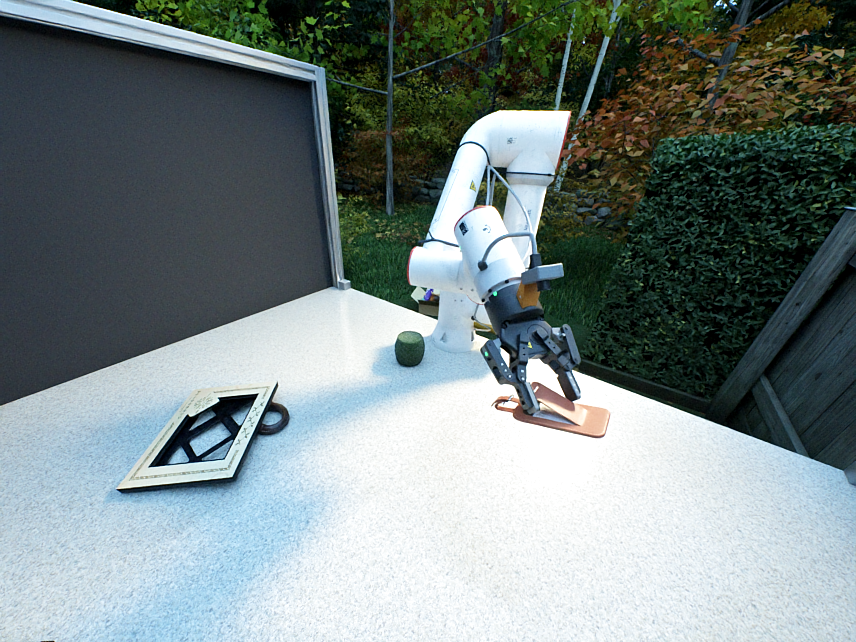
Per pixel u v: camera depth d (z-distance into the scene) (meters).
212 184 0.884
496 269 0.429
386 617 0.404
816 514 0.547
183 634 0.380
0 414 0.669
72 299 0.730
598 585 0.444
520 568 0.459
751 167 1.601
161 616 0.394
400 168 7.839
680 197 1.735
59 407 0.695
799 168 1.468
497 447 0.652
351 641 0.382
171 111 0.760
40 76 0.588
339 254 1.304
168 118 0.760
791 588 0.446
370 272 3.883
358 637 0.386
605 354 2.406
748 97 2.407
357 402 0.752
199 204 0.875
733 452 0.663
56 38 0.588
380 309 1.201
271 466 0.591
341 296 1.293
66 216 0.678
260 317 1.105
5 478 0.543
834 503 0.566
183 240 0.873
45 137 0.618
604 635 0.396
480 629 0.397
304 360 0.892
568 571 0.458
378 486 0.565
